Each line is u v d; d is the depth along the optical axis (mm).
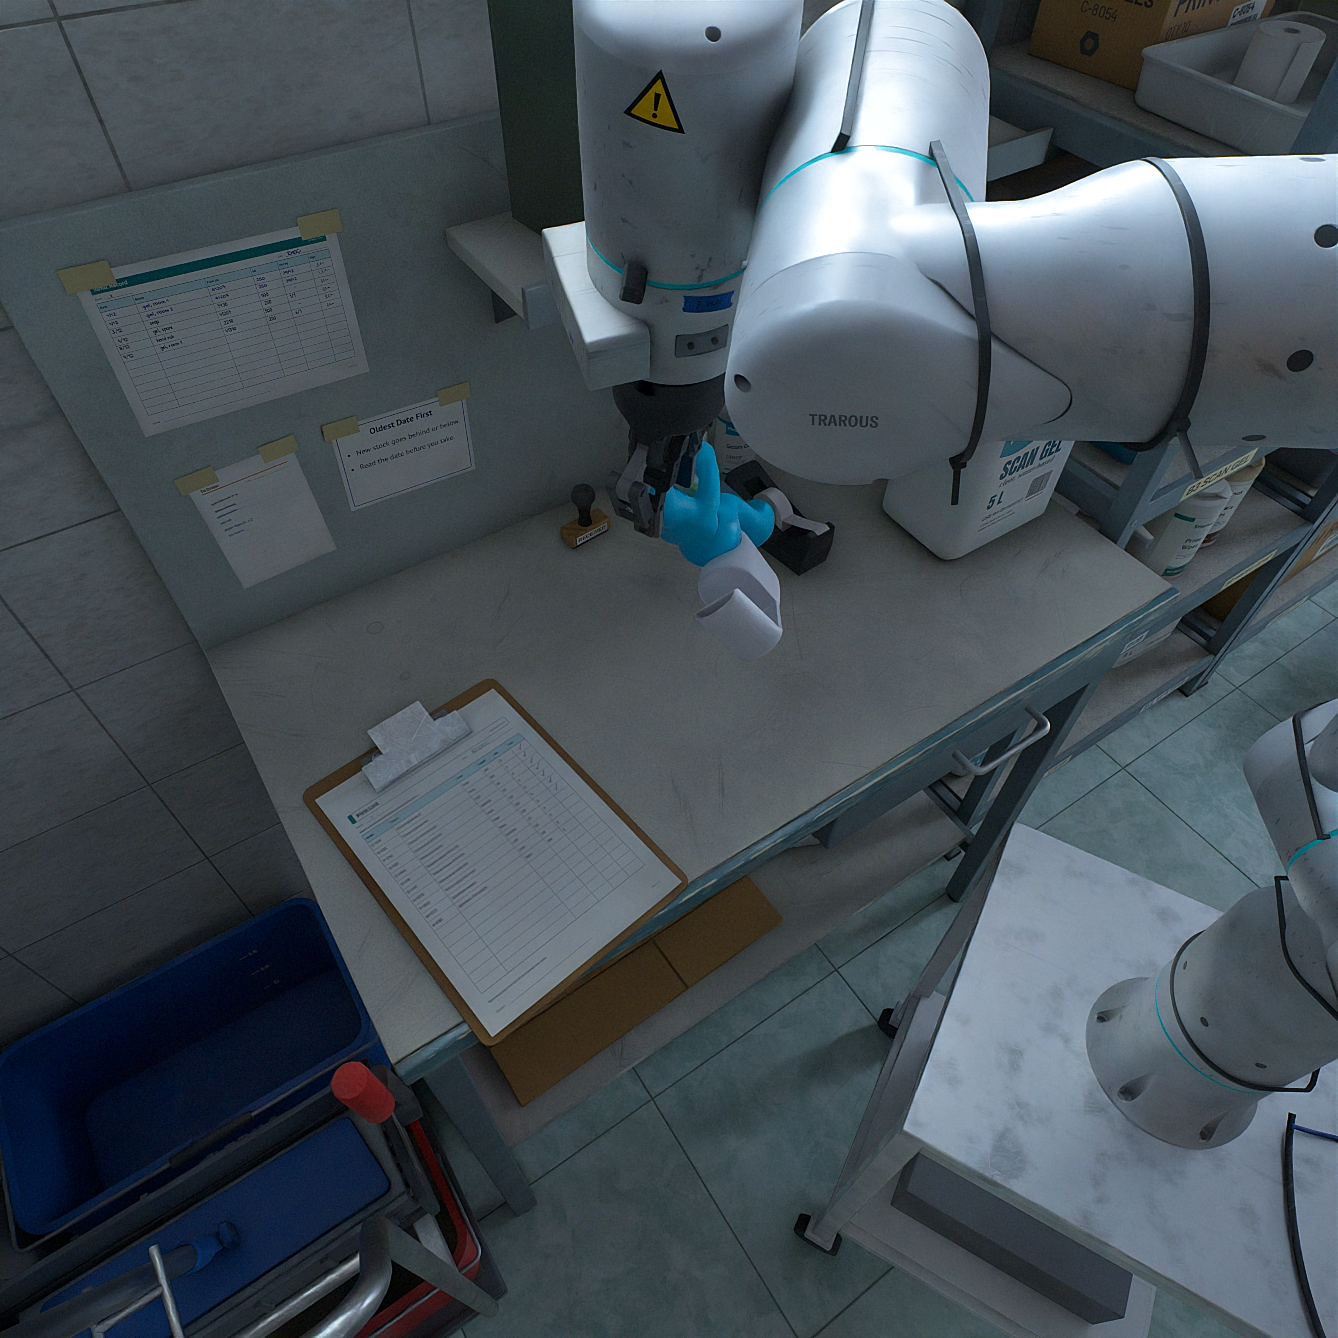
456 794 904
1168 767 1974
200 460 871
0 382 751
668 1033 1413
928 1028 1404
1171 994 791
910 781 1027
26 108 648
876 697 994
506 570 1106
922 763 974
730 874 867
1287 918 663
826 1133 1510
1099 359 334
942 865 1819
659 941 1495
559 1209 1435
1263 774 681
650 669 1013
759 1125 1516
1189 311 320
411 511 1051
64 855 1125
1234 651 2186
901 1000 1650
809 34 423
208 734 1126
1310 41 938
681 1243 1409
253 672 1001
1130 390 340
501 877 849
